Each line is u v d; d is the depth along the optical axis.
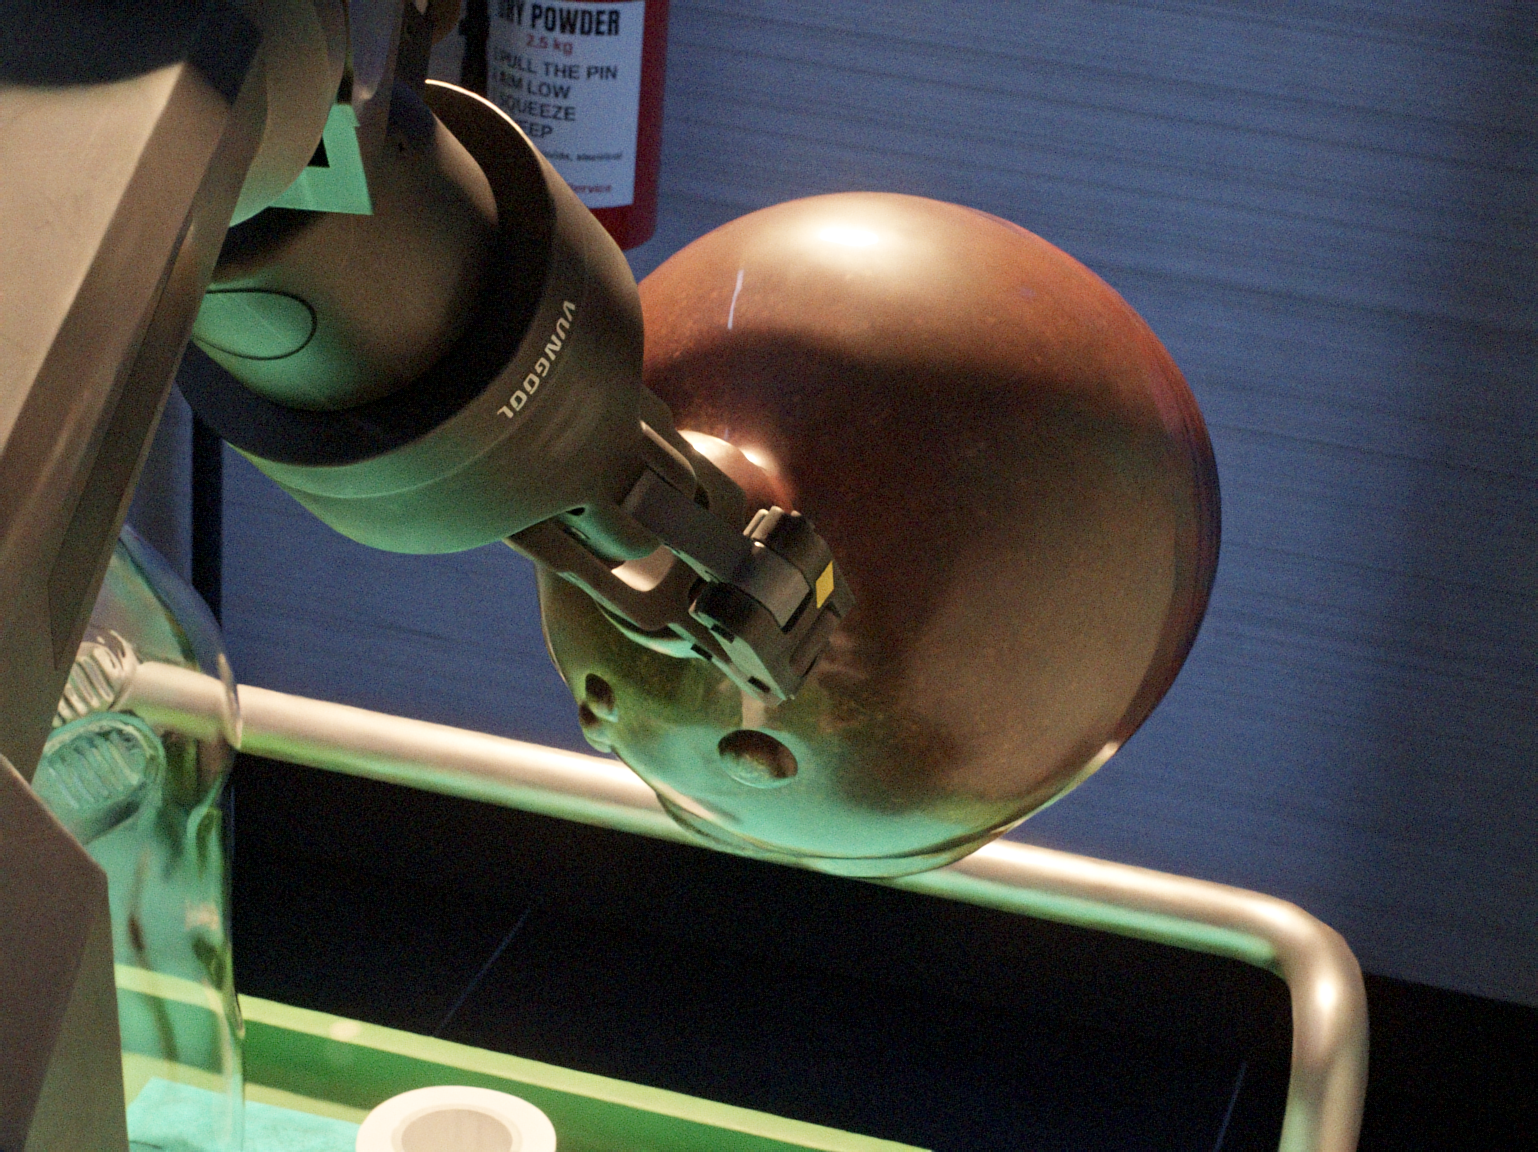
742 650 0.638
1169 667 0.794
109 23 0.426
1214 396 2.502
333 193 0.516
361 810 2.844
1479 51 2.352
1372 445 2.482
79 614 0.362
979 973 2.734
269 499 2.764
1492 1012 2.618
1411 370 2.452
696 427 0.752
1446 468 2.472
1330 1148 0.993
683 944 2.799
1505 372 2.433
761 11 2.488
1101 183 2.465
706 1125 1.059
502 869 2.826
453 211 0.564
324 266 0.540
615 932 2.808
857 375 0.742
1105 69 2.432
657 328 0.770
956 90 2.469
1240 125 2.419
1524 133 2.365
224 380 0.592
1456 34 2.352
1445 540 2.493
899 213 0.777
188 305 0.406
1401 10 2.356
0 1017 0.283
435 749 1.109
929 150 2.492
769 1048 2.663
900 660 0.741
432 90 0.600
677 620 0.671
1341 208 2.421
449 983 2.716
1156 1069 2.677
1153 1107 2.627
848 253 0.760
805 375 0.745
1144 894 1.056
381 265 0.550
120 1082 0.310
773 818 0.775
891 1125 2.577
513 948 2.773
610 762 1.104
